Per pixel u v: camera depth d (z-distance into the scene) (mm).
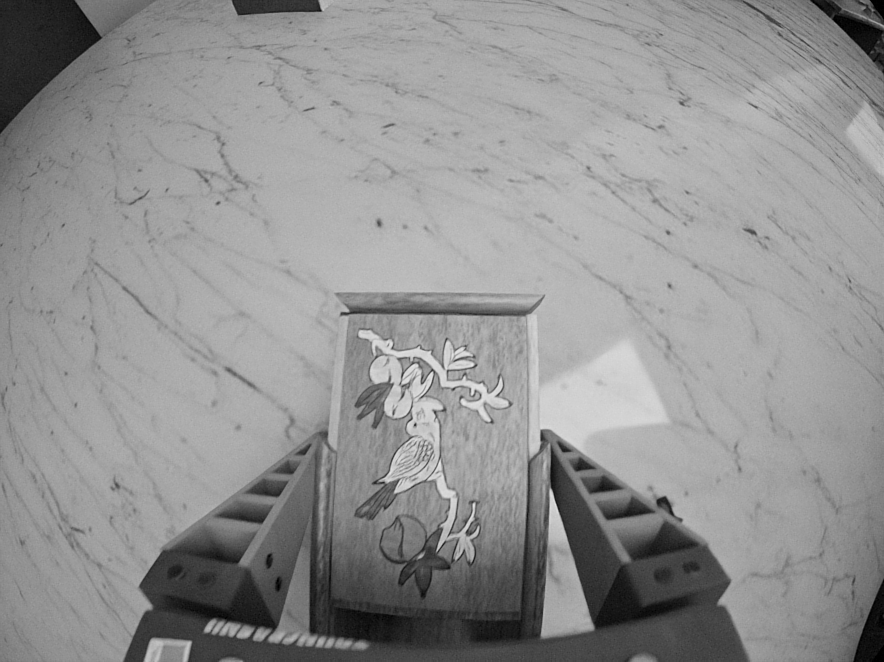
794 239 195
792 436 161
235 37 313
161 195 249
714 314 187
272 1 303
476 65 258
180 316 215
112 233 245
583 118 234
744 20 283
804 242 194
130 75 327
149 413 198
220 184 244
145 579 61
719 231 201
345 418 130
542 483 117
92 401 204
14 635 145
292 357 201
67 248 249
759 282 189
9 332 233
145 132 279
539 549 110
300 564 168
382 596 112
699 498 160
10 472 193
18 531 178
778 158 216
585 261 202
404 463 124
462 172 226
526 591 108
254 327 208
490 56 260
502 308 137
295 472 112
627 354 186
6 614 152
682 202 209
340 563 116
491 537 115
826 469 150
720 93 239
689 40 263
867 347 166
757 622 131
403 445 126
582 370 186
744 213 204
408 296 139
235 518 95
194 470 186
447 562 113
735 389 173
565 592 154
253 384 198
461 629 146
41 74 544
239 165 247
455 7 289
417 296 139
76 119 320
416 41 274
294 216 228
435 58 264
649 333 188
